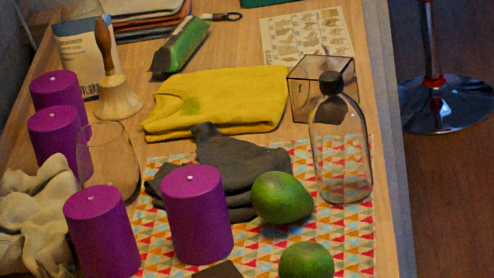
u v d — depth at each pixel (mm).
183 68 1969
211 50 2014
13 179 1619
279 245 1467
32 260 1475
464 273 2864
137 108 1853
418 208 3146
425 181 3256
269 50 1975
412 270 2605
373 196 1529
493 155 3315
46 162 1599
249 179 1525
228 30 2076
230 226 1468
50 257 1452
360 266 1401
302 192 1469
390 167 2474
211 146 1702
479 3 4230
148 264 1476
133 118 1840
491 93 3604
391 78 2371
